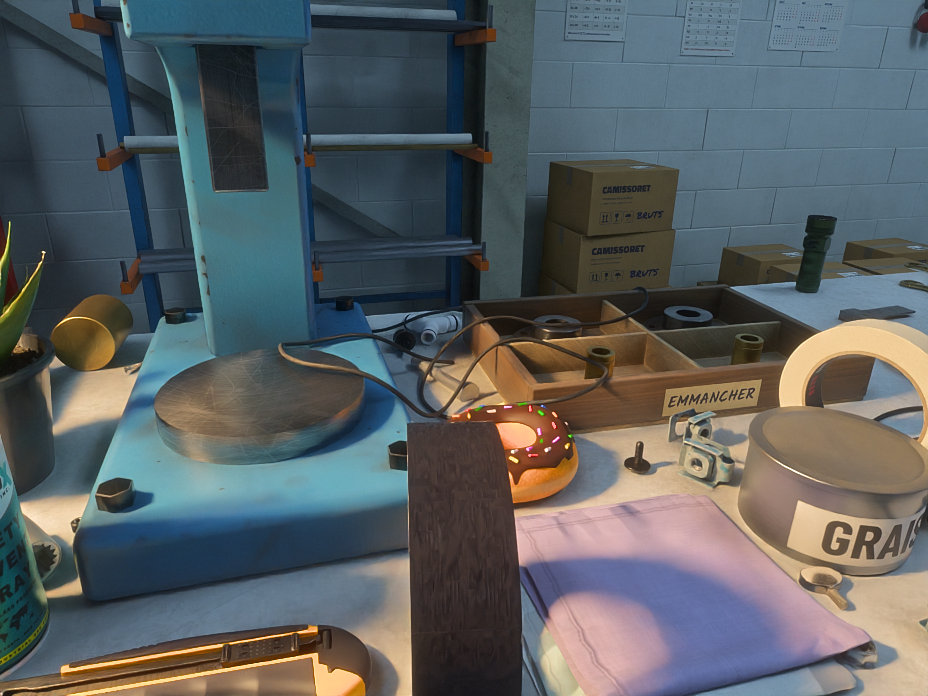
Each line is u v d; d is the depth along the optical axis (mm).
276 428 401
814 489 372
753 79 3259
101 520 348
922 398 421
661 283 2955
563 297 716
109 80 2288
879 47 3391
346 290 3076
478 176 2995
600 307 732
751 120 3340
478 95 2891
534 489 428
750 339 617
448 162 2771
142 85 2505
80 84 2491
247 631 317
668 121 3215
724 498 451
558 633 332
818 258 875
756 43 3194
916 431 542
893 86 3501
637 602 348
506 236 2768
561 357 623
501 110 2569
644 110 3159
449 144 2394
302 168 510
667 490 459
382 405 474
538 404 496
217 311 535
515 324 714
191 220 505
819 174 3576
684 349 655
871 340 439
